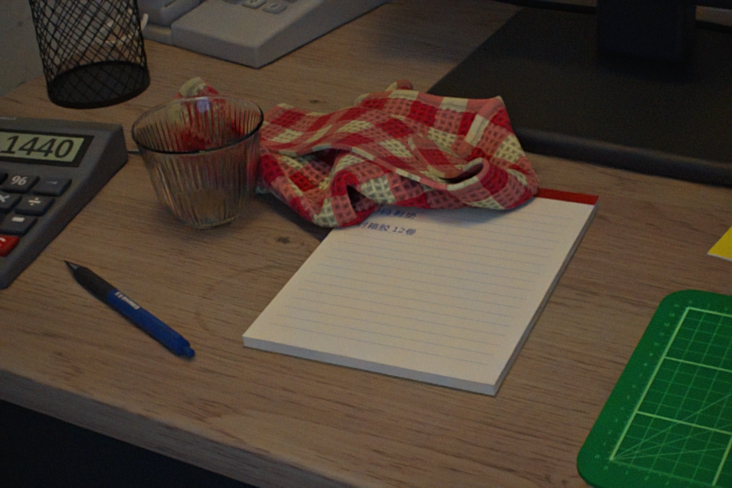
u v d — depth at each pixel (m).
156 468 1.313
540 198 0.861
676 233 0.827
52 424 1.159
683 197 0.864
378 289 0.783
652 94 0.958
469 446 0.668
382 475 0.654
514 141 0.898
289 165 0.909
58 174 0.920
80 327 0.787
